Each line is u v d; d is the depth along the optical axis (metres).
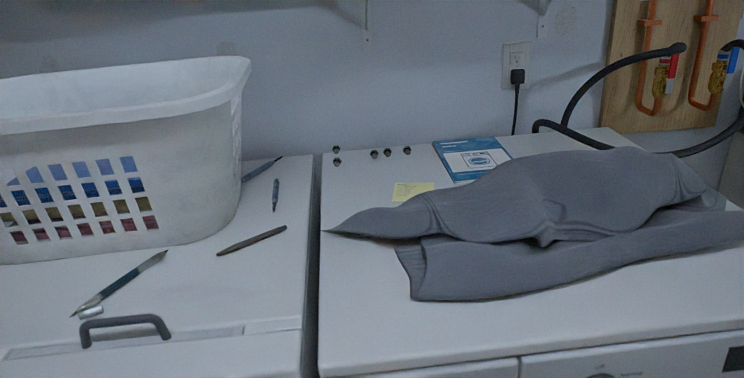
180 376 0.539
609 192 0.726
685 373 0.588
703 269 0.645
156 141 0.688
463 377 0.559
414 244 0.751
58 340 0.607
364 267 0.706
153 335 0.611
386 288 0.658
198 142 0.714
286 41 1.118
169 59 1.113
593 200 0.734
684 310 0.578
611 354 0.564
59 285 0.715
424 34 1.137
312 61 1.142
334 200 0.905
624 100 1.225
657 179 0.719
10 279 0.739
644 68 1.170
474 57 1.169
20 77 0.924
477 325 0.581
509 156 1.015
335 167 1.046
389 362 0.546
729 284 0.614
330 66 1.150
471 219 0.723
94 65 1.104
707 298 0.594
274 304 0.643
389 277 0.680
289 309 0.632
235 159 0.855
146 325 0.621
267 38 1.112
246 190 0.972
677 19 1.150
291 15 1.096
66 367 0.563
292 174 1.028
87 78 0.939
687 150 0.968
